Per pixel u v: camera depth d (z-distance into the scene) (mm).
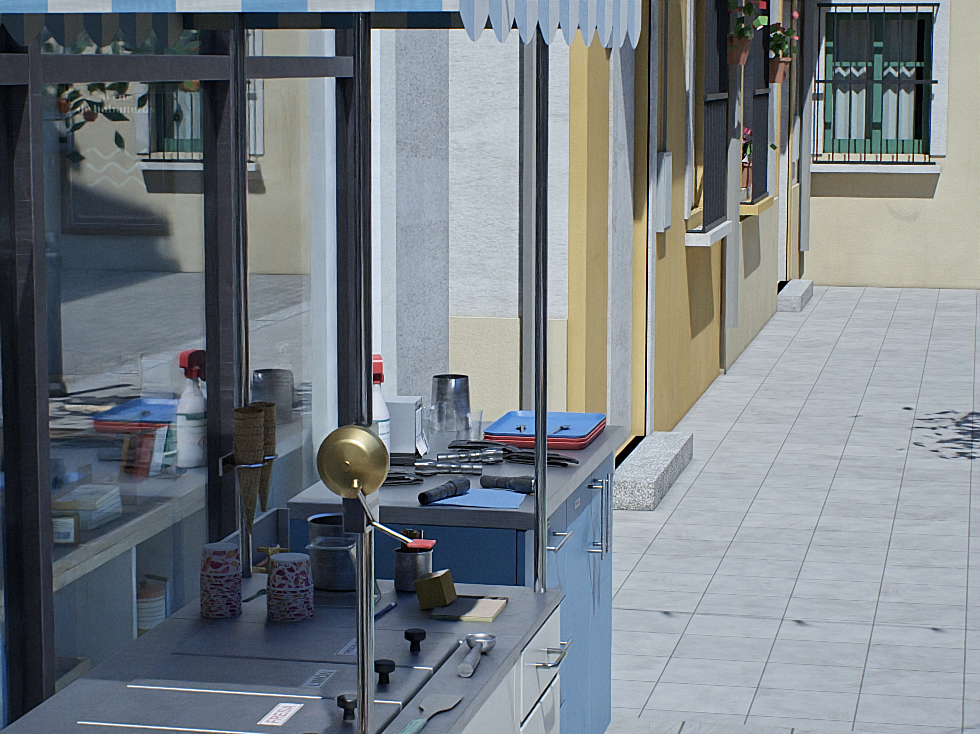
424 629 3795
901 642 7424
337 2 2670
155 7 2716
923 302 17941
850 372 13886
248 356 4124
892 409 12408
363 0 2663
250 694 3390
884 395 12929
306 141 5499
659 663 7161
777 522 9358
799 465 10681
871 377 13667
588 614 5747
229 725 3220
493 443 5619
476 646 3597
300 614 3849
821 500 9829
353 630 3787
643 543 8946
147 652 3644
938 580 8314
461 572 4942
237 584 3880
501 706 3607
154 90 4481
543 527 4045
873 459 10845
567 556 5423
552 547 5066
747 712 6623
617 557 8693
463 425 5963
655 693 6821
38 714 3297
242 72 4055
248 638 3705
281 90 5292
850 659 7212
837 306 17637
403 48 5930
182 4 2709
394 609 3933
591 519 5750
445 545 4942
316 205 5597
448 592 3927
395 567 4074
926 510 9612
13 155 3837
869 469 10579
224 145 4855
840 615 7786
